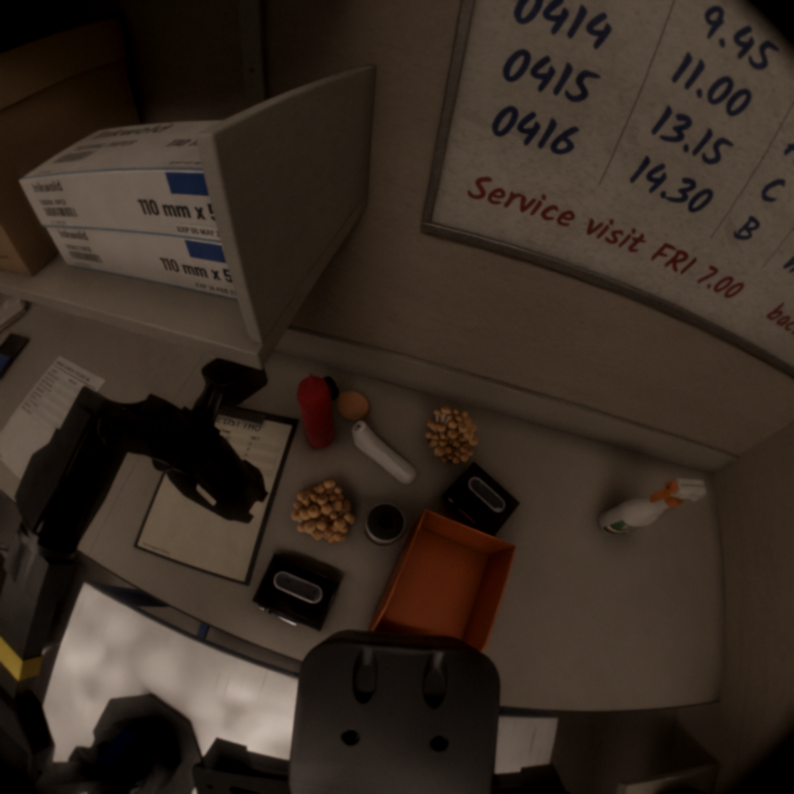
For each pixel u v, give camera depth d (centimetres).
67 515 18.2
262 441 64.1
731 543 55.1
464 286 51.1
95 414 18.9
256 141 16.8
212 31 27.2
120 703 38.0
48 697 34.9
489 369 64.6
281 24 26.4
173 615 113.3
